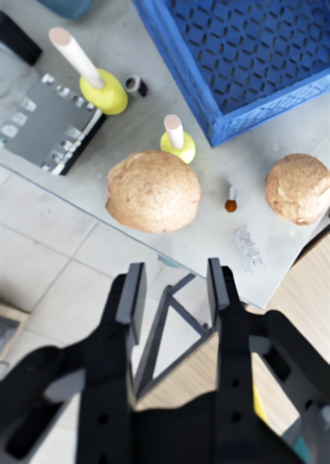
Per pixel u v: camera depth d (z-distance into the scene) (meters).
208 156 0.394
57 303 1.137
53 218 1.101
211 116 0.282
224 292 0.113
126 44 0.343
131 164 0.271
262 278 0.445
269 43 0.400
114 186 0.272
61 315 1.147
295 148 0.442
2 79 0.303
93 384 0.069
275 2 0.396
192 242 0.398
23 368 0.072
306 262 0.606
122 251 1.206
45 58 0.315
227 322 0.098
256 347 0.105
